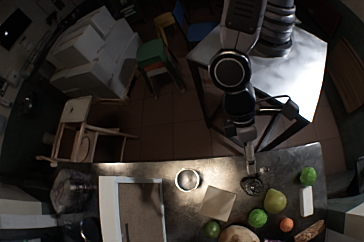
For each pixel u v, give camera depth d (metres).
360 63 0.533
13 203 0.321
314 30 1.066
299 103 0.416
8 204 0.291
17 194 0.437
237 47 0.149
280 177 0.387
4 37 0.829
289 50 0.467
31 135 1.717
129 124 1.766
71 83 1.485
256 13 0.114
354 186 0.309
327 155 1.054
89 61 1.228
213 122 1.505
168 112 1.676
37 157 0.795
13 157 1.298
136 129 1.715
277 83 0.460
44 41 1.793
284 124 1.299
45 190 0.865
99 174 0.553
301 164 0.377
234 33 0.140
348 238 0.152
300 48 0.479
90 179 0.557
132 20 2.432
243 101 0.191
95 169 0.566
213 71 0.177
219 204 0.389
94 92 1.692
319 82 0.412
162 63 1.293
